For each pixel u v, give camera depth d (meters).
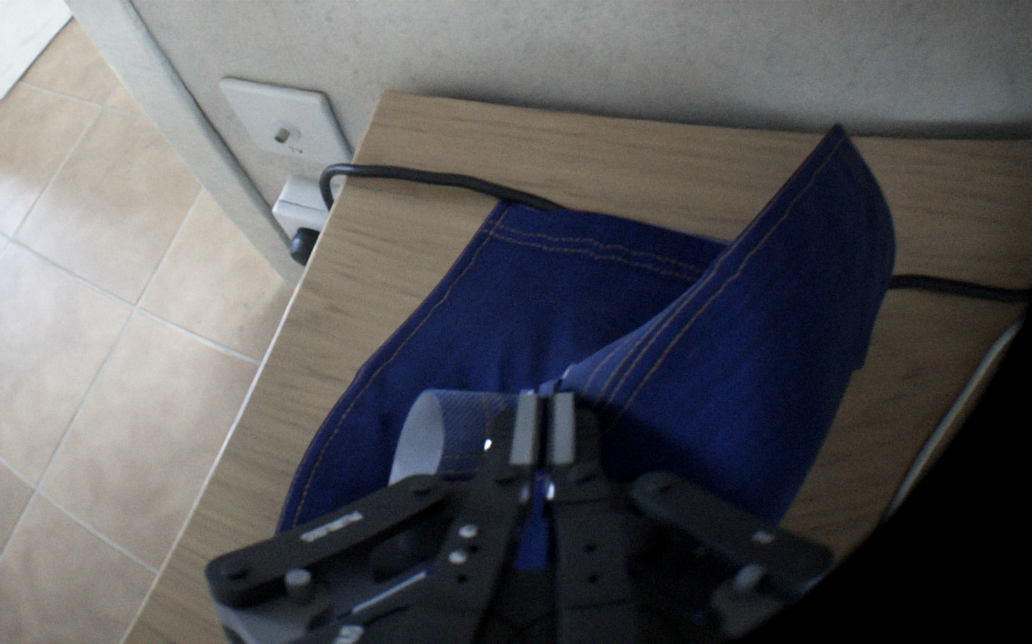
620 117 0.283
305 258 0.439
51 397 0.689
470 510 0.095
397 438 0.161
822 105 0.223
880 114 0.209
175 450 0.610
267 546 0.087
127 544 0.508
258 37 0.352
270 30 0.342
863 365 0.137
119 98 1.150
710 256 0.193
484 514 0.093
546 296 0.201
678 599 0.064
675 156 0.238
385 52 0.317
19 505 0.552
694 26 0.226
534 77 0.287
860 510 0.090
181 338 0.737
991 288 0.113
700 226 0.210
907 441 0.100
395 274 0.236
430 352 0.189
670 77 0.251
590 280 0.202
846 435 0.120
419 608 0.062
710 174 0.225
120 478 0.584
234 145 0.479
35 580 0.456
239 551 0.085
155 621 0.132
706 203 0.216
